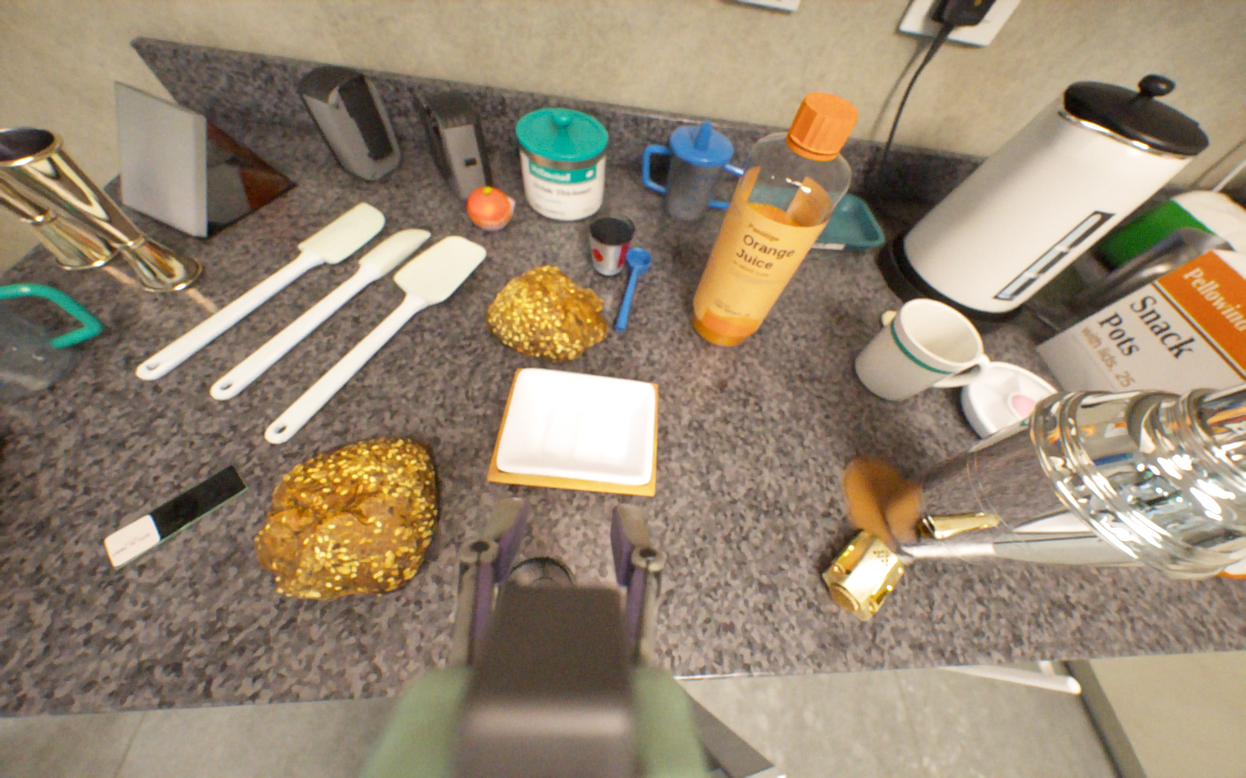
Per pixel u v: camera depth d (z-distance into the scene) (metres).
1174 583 0.348
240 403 0.317
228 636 0.243
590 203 0.480
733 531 0.319
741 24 0.444
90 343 0.326
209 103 0.484
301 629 0.249
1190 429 0.175
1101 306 0.482
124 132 0.374
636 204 0.526
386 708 0.883
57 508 0.264
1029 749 1.010
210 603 0.250
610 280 0.446
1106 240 0.600
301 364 0.342
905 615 0.304
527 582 0.068
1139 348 0.394
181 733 0.820
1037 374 0.462
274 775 0.807
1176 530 0.179
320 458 0.277
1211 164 0.605
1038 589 0.329
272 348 0.338
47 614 0.237
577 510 0.310
